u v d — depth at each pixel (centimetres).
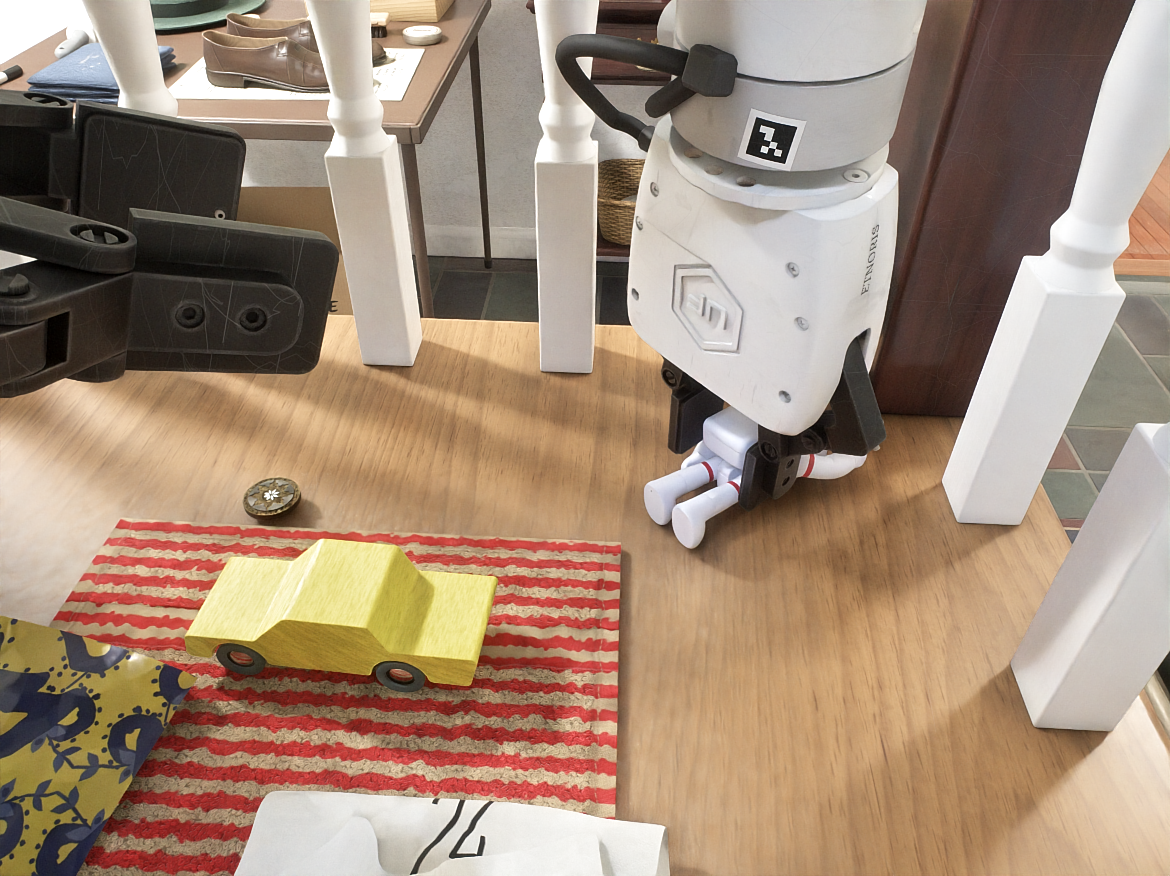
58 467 45.9
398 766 32.8
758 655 37.2
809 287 29.5
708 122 27.6
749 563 41.2
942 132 39.4
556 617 38.1
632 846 28.6
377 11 190.4
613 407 50.1
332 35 41.2
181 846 30.4
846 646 37.6
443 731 33.9
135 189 22.9
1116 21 36.1
